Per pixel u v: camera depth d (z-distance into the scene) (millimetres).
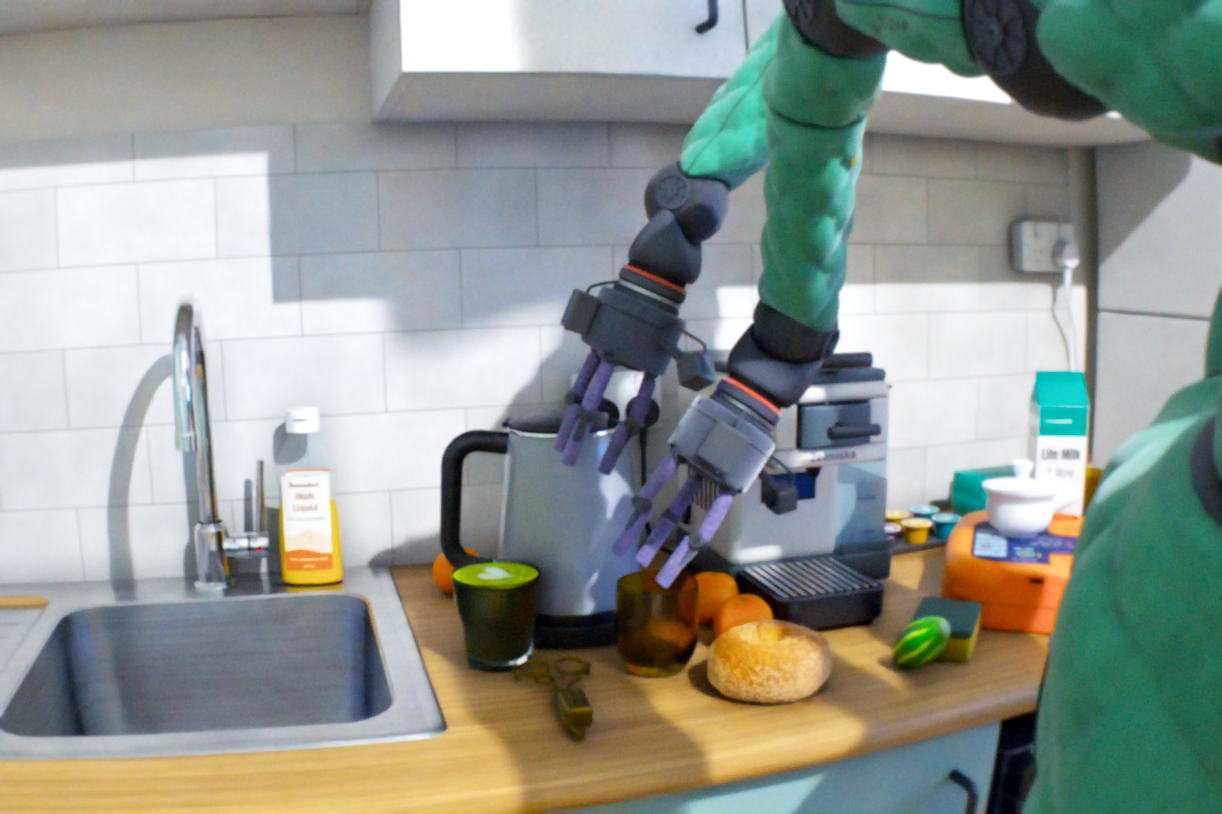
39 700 939
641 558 889
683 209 831
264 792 696
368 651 1116
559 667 923
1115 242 1322
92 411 1186
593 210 1261
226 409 1213
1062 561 911
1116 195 1309
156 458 1206
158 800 679
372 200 1214
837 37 564
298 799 687
